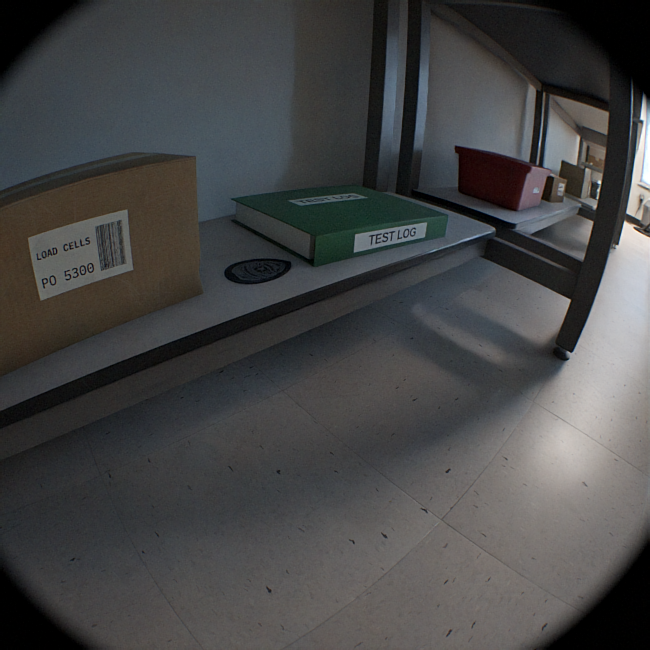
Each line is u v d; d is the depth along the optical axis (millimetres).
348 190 692
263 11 558
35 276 244
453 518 369
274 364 613
